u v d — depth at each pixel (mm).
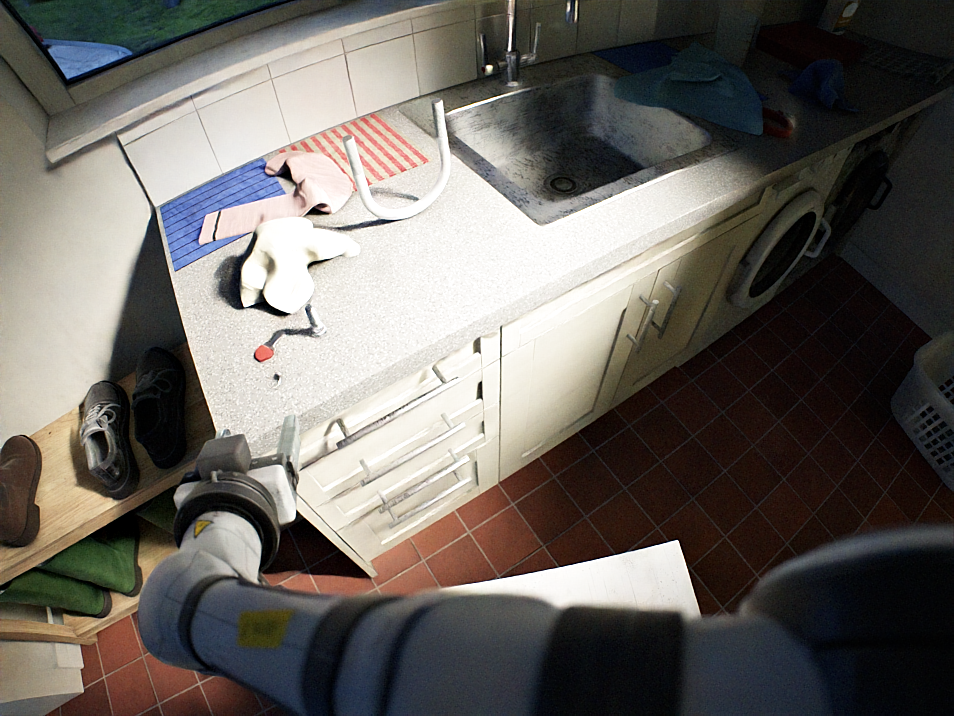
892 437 1480
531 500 1448
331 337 647
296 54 797
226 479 303
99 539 1115
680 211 771
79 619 1143
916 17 1295
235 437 339
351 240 727
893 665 55
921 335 1731
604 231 744
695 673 72
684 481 1455
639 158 1120
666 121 995
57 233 753
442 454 1013
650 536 1369
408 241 744
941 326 1659
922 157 1456
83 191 737
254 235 676
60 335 892
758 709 64
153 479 911
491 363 844
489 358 826
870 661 57
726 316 1582
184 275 733
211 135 818
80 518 859
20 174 648
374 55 885
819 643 65
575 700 75
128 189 794
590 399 1286
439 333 644
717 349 1721
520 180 1097
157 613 202
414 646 91
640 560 644
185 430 974
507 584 636
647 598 615
